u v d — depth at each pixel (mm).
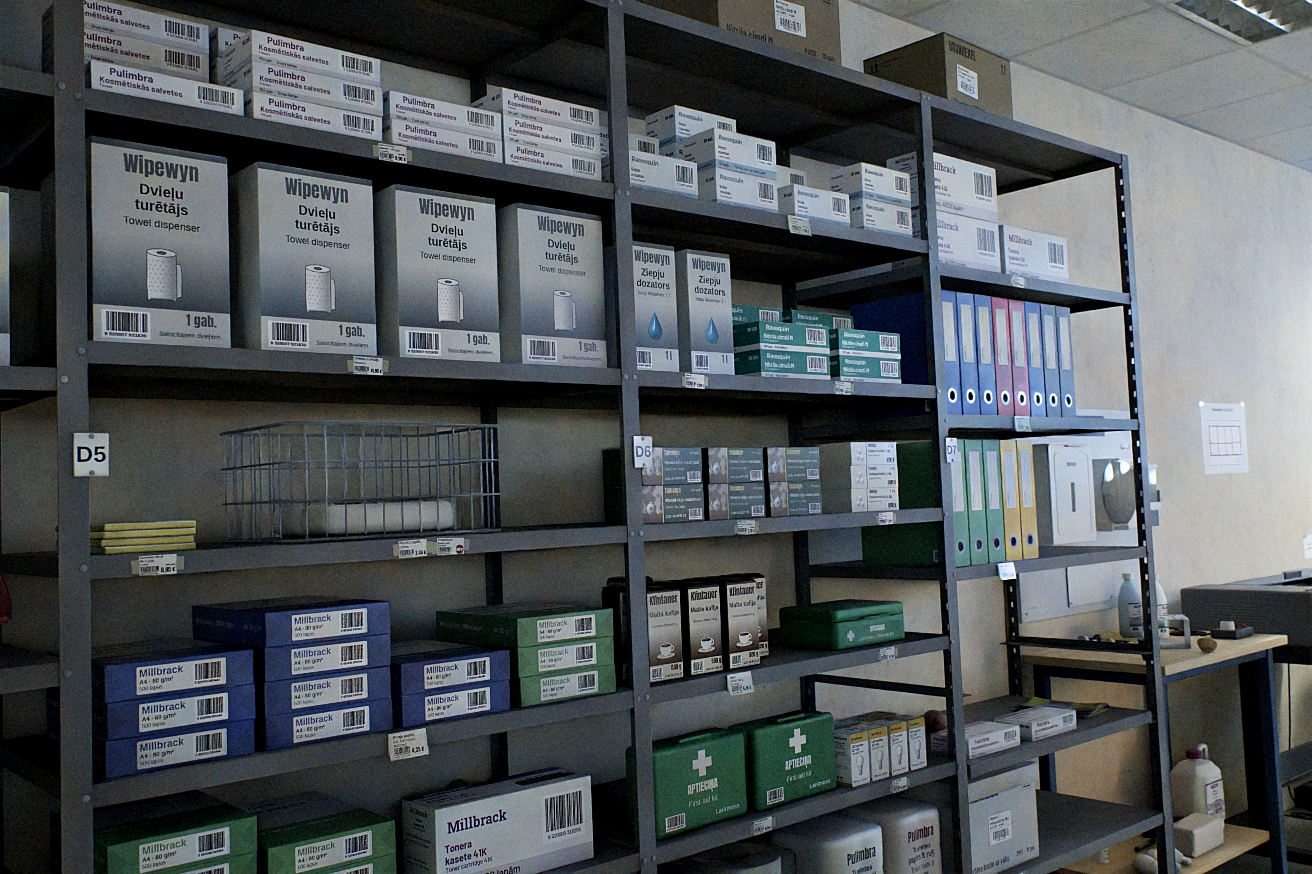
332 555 1890
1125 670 3693
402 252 2040
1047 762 3923
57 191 1660
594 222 2318
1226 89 4619
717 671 2452
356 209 1990
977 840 2994
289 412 2383
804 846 2677
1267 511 5324
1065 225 4372
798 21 2761
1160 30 3985
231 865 1773
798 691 3279
